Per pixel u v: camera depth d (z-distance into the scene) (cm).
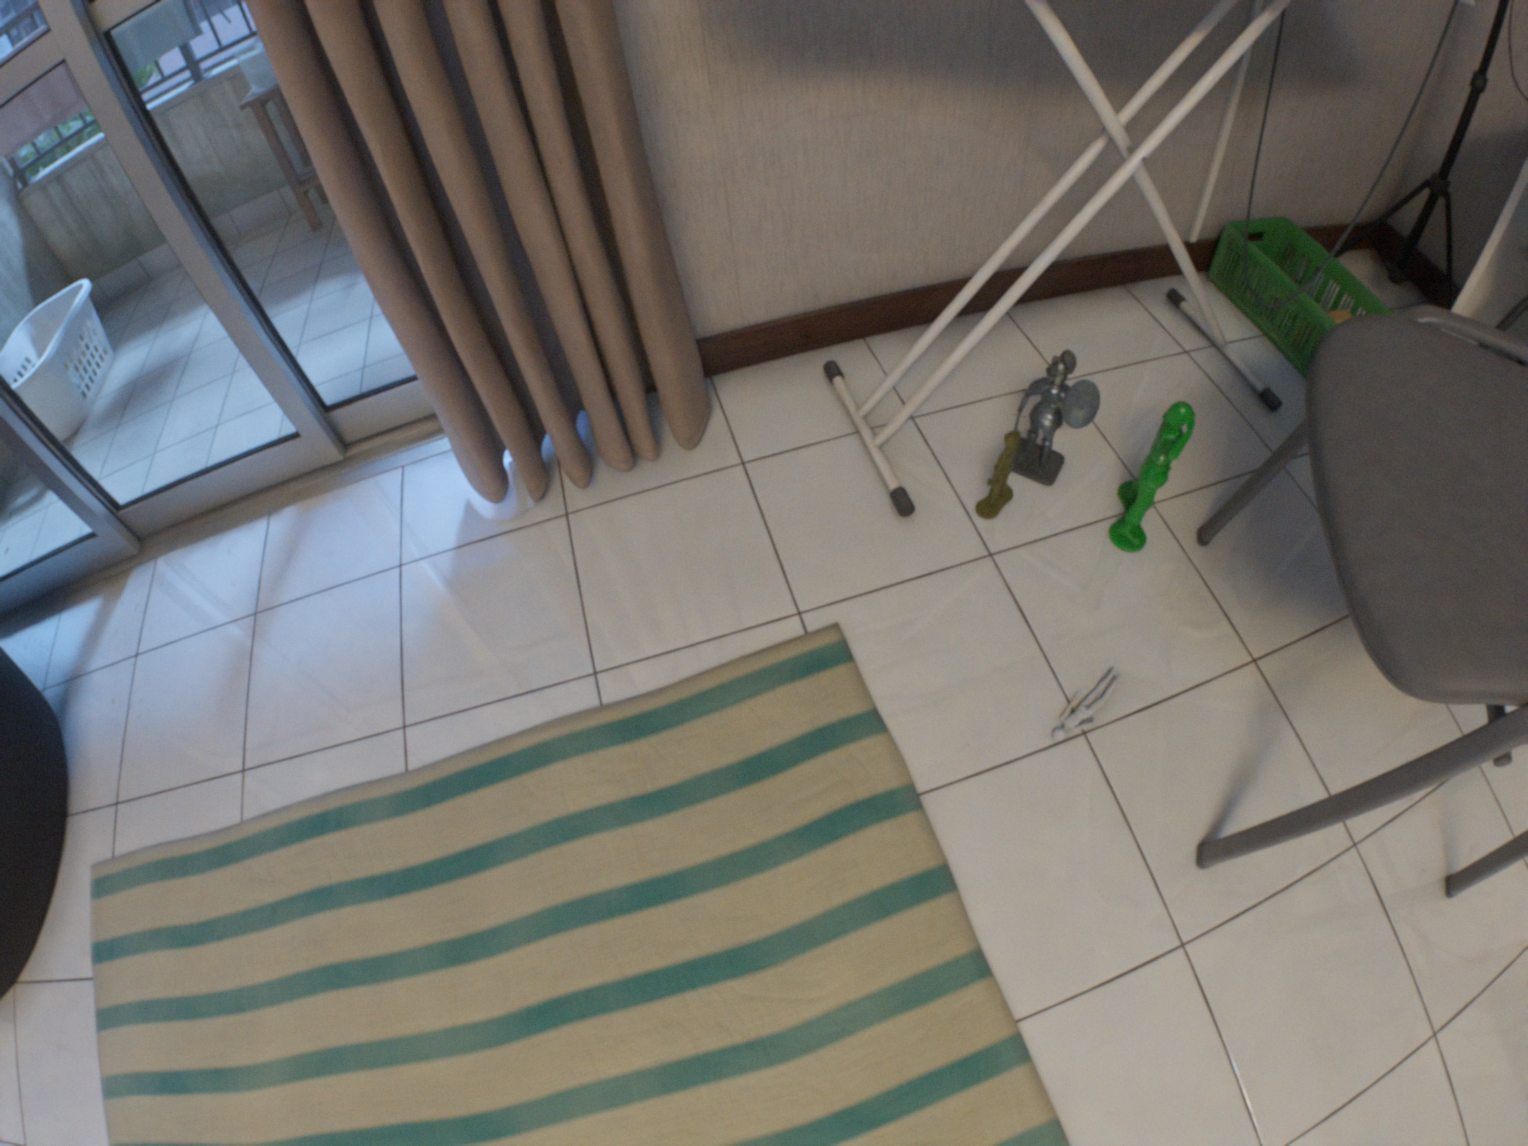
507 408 104.2
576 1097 72.9
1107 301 139.0
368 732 101.4
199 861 90.5
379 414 132.5
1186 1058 68.1
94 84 64.0
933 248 125.3
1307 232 139.5
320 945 83.8
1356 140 120.2
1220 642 96.5
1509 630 42.7
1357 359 63.1
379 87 64.3
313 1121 70.6
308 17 61.3
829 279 125.5
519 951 82.9
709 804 91.7
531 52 65.5
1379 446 57.9
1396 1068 60.7
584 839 90.3
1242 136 116.4
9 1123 63.5
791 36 88.6
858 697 97.5
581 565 114.3
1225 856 75.4
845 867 85.6
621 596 110.5
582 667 104.5
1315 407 64.5
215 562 123.4
